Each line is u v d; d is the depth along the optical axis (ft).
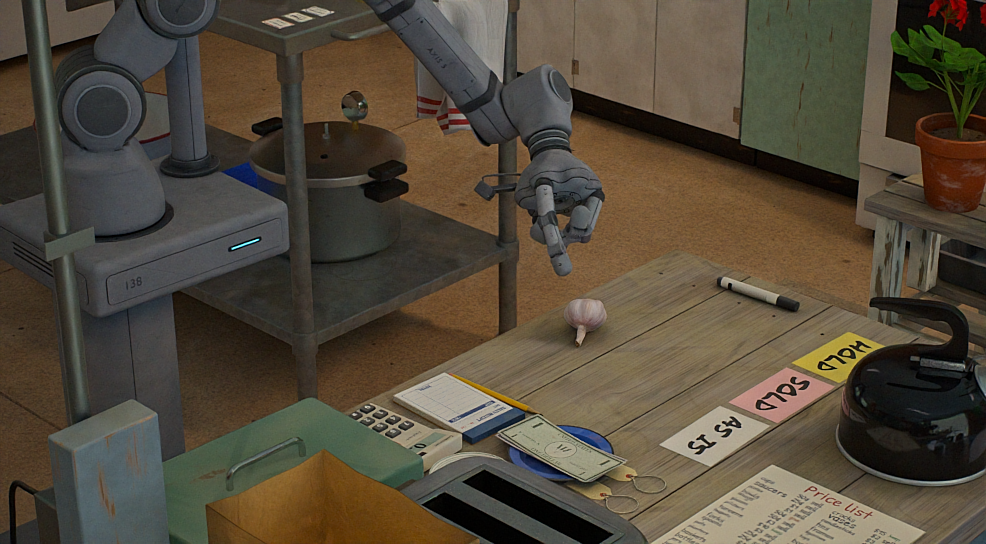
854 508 6.863
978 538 7.432
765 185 16.521
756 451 7.252
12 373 13.410
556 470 7.123
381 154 13.029
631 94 17.332
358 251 13.083
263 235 8.589
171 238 8.272
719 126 16.703
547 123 8.485
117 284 8.101
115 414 5.154
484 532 5.746
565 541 5.563
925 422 6.923
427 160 17.108
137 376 8.631
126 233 8.292
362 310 12.417
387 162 12.882
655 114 17.561
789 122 16.123
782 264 15.016
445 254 13.221
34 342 13.849
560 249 8.088
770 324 8.243
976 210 9.466
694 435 7.362
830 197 16.266
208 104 18.505
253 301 12.551
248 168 14.699
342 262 13.109
